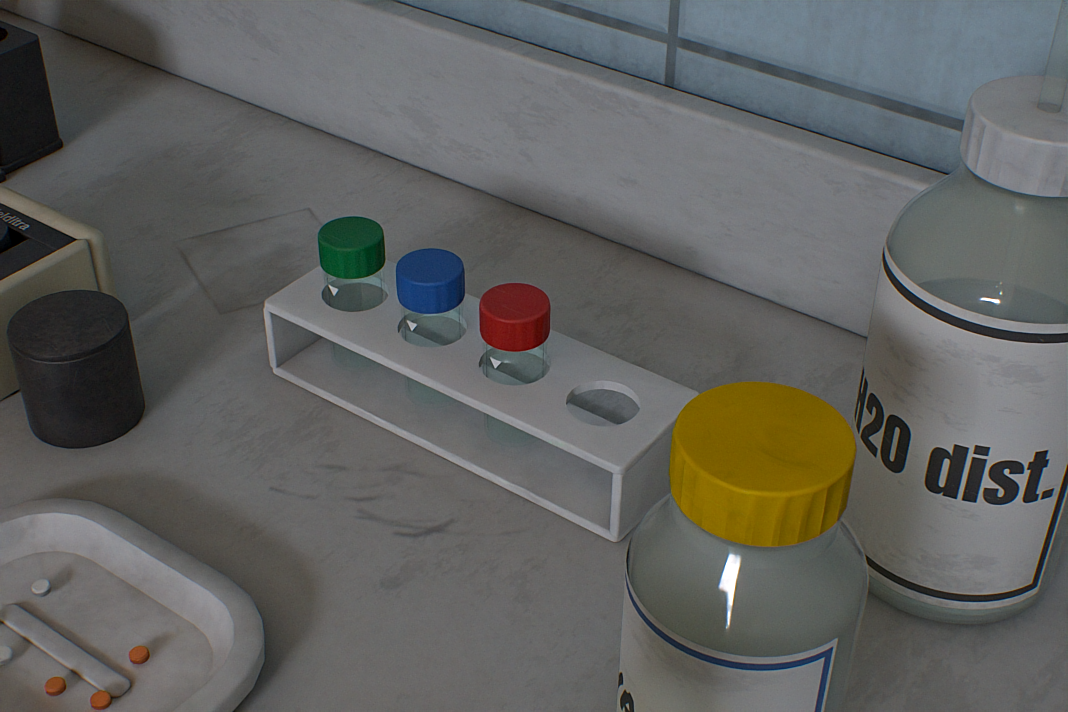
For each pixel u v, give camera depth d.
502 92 0.686
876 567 0.498
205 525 0.535
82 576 0.510
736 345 0.626
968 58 0.557
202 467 0.561
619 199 0.675
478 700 0.470
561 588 0.510
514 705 0.469
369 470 0.560
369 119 0.751
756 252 0.642
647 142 0.648
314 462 0.564
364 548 0.526
